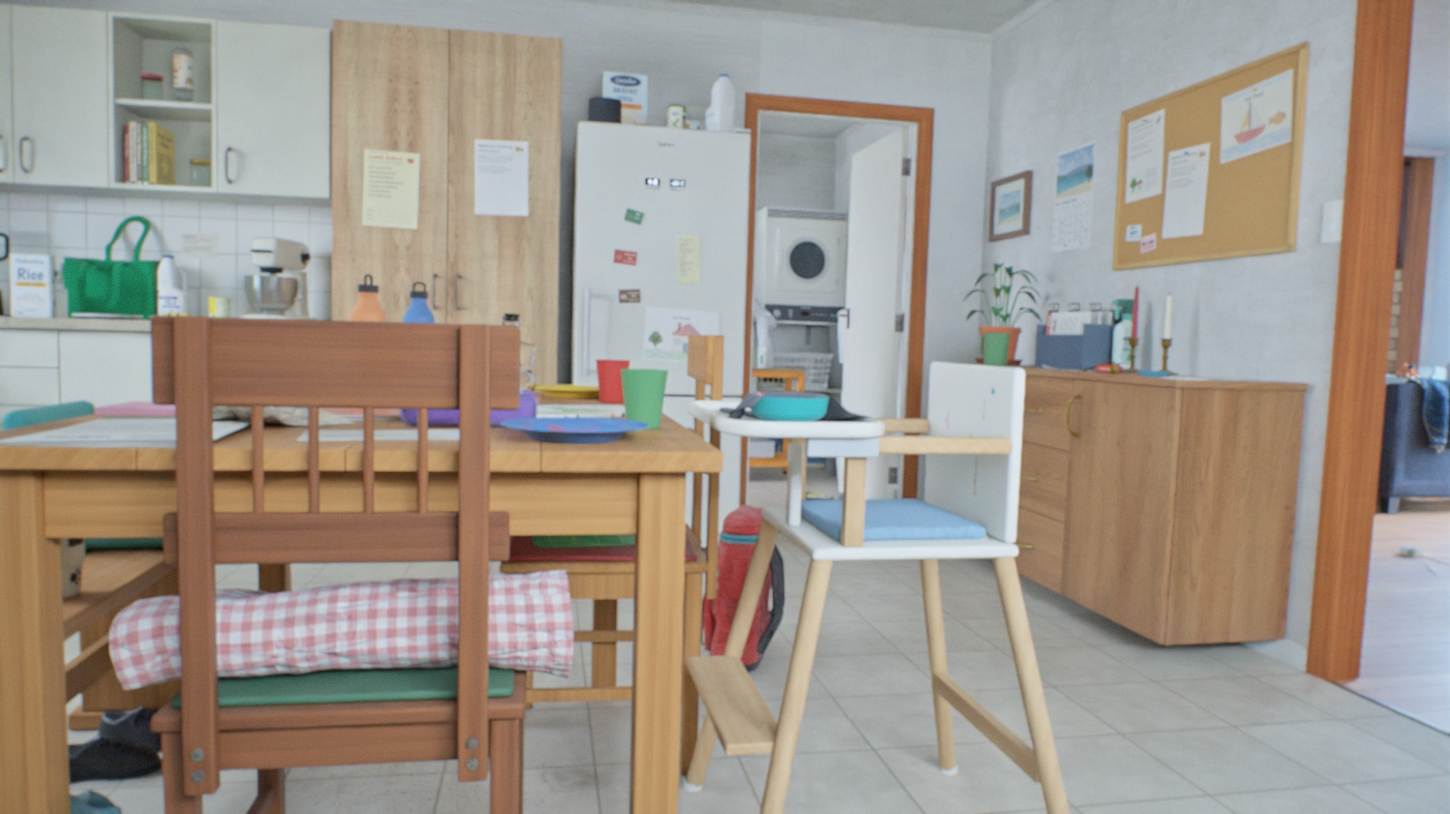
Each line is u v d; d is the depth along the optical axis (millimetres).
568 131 4296
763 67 4440
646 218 3705
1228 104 2989
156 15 3650
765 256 6549
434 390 1084
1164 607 2639
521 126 3825
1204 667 2673
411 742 1131
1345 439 2536
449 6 4153
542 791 1837
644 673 1226
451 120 3772
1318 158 2647
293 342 1051
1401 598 3500
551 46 3821
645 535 1211
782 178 7091
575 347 3700
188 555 1028
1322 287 2630
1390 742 2173
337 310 3752
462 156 3792
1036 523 3323
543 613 1200
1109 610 2883
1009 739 1584
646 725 1233
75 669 1707
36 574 1080
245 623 1112
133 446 1061
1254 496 2663
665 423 1556
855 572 3683
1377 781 1969
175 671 1099
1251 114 2889
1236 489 2649
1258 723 2272
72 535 1100
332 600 1153
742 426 1355
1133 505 2773
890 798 1851
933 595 1847
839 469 5924
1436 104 5546
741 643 1798
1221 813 1819
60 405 1906
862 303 5270
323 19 4060
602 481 1214
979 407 1593
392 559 1091
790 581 3515
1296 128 2704
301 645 1121
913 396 4709
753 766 1974
